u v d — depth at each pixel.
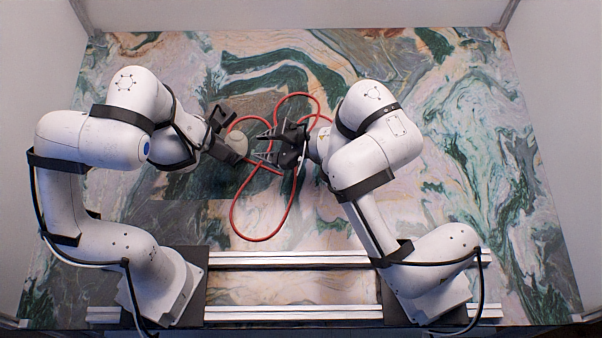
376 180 0.758
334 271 1.078
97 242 0.783
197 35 1.421
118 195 1.175
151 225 1.136
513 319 1.022
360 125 0.816
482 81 1.325
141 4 1.338
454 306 0.936
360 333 1.473
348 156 0.760
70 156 0.703
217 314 1.012
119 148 0.685
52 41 1.211
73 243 0.780
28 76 1.101
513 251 1.094
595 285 0.987
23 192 1.076
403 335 1.469
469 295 0.938
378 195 1.165
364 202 0.747
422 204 1.152
